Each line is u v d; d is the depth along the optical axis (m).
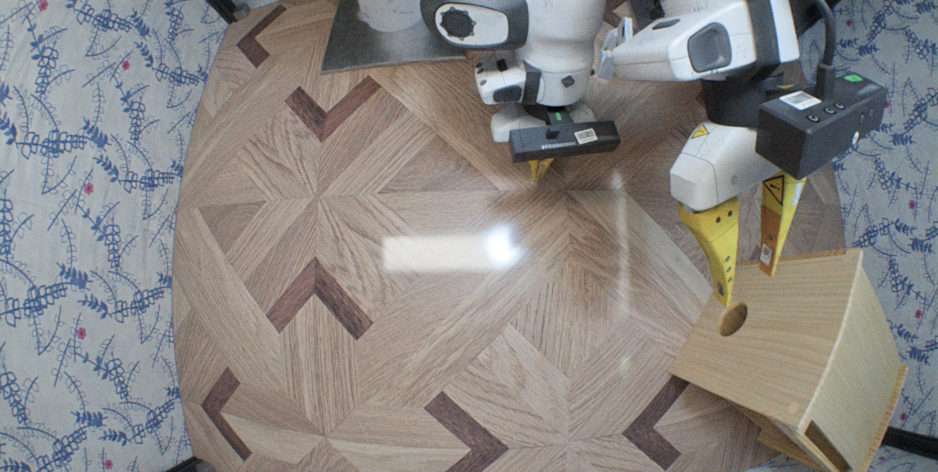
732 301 0.474
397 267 0.563
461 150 0.589
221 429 0.517
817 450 0.232
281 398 0.531
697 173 0.168
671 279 0.557
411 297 0.557
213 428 0.516
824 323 0.252
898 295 0.344
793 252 0.560
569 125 0.336
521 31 0.255
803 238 0.564
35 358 0.151
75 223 0.282
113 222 0.383
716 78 0.149
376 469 0.514
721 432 0.512
